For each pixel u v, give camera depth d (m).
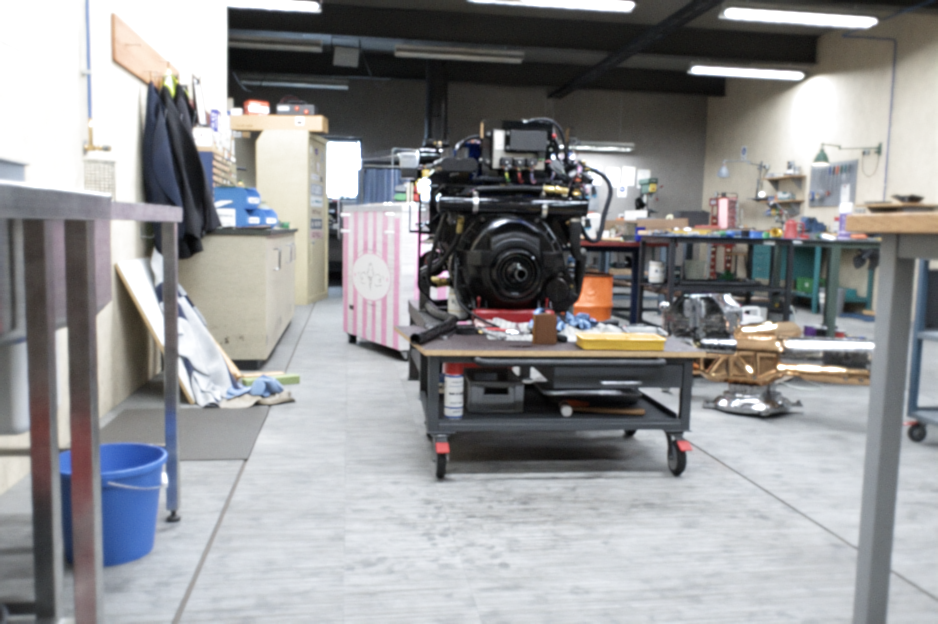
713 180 12.983
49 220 1.276
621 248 5.456
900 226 1.230
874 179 9.003
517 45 9.498
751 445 3.265
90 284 1.202
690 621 1.770
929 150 8.153
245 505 2.430
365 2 9.046
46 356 1.279
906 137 8.491
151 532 2.060
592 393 3.282
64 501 1.947
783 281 10.868
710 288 4.642
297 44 9.122
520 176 3.259
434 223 3.523
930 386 4.674
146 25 4.177
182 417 3.484
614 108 12.994
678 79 12.480
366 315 5.505
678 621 1.768
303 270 8.507
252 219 4.773
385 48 11.357
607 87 12.325
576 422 2.790
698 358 4.098
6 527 2.213
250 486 2.607
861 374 3.402
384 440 3.207
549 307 3.450
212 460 2.881
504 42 9.547
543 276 3.355
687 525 2.352
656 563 2.076
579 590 1.909
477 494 2.582
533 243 3.353
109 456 2.170
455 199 3.229
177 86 4.304
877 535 1.349
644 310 7.074
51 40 2.853
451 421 2.739
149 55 4.173
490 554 2.108
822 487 2.740
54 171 2.893
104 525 1.951
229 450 2.996
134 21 3.945
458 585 1.920
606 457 3.041
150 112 4.031
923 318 3.348
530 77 12.132
